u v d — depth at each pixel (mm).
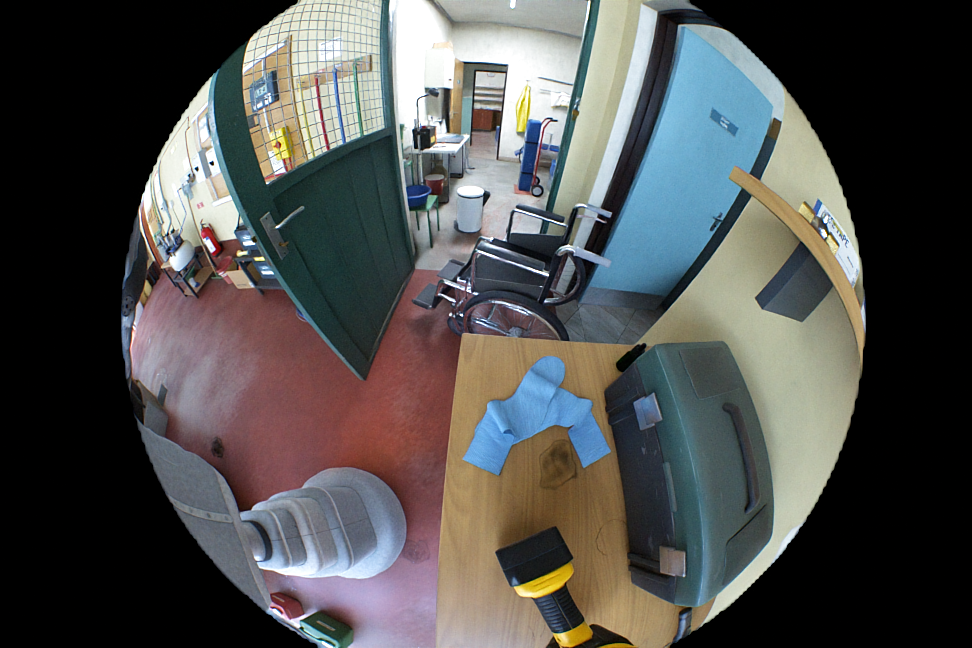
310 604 340
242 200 349
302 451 927
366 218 1036
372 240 1147
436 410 1208
